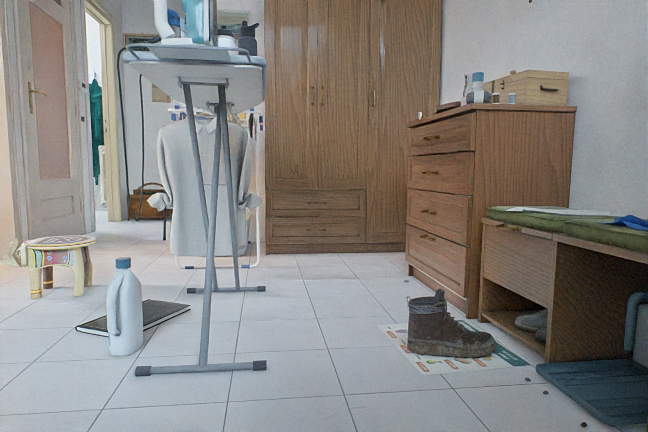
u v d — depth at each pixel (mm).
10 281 2297
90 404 1112
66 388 1191
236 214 2430
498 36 2324
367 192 3074
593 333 1325
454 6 2856
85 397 1145
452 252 1884
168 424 1028
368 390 1195
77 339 1530
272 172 2972
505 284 1553
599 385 1206
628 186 1501
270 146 2950
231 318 1759
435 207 2055
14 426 1014
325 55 2931
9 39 2783
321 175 3018
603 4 1607
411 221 2383
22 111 2900
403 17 2971
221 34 1506
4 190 2775
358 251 3165
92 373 1279
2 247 2811
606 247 1078
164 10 1083
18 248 2022
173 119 2633
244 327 1661
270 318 1763
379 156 3062
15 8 2826
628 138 1500
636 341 1319
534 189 1751
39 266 1977
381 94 3014
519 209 1554
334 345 1499
